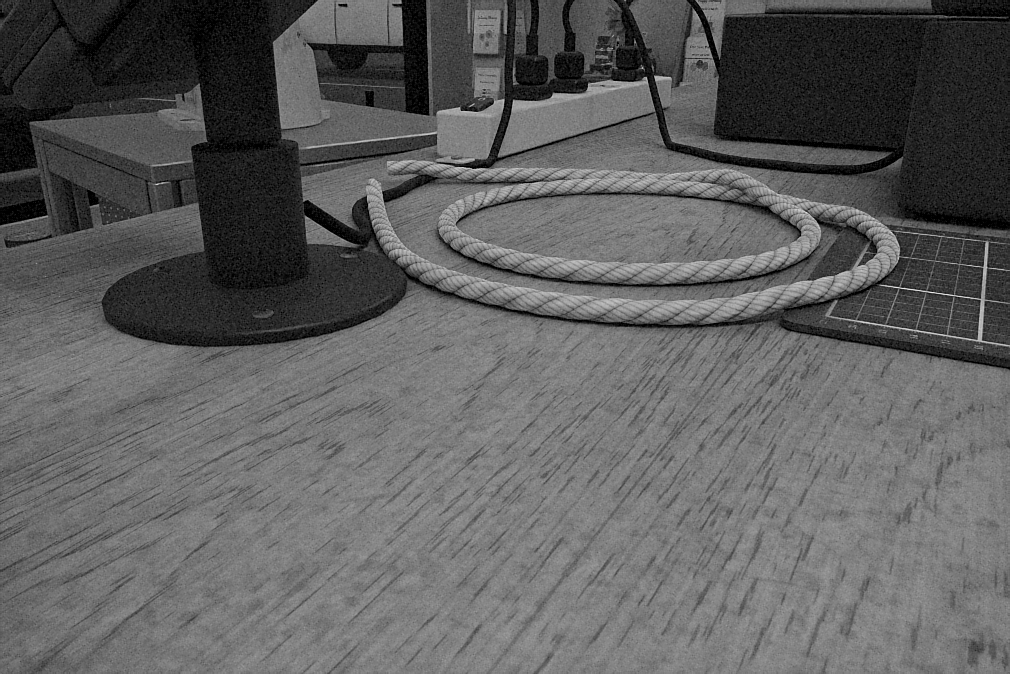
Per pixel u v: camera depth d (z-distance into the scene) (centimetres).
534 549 18.2
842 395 25.4
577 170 55.7
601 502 19.9
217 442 22.6
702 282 35.8
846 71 67.4
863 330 29.5
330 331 30.2
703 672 14.8
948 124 43.7
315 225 45.1
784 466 21.5
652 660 15.1
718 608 16.4
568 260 35.7
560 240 42.2
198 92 90.8
